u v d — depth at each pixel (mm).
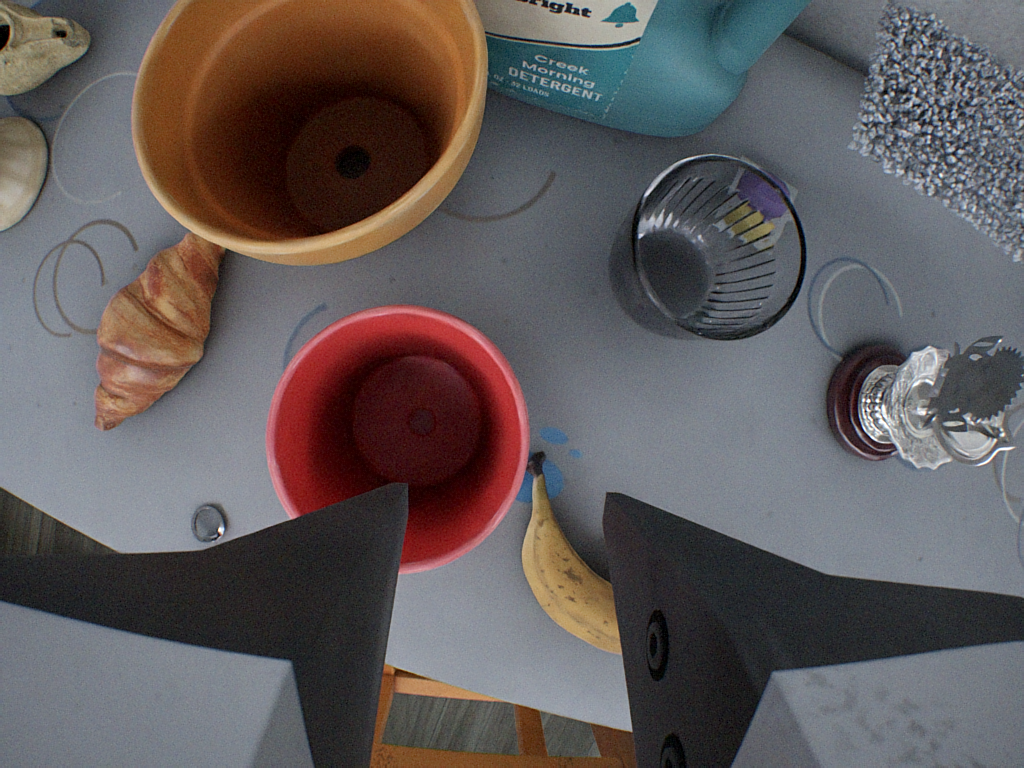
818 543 342
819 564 343
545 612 340
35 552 1224
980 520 345
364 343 269
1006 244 241
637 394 336
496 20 236
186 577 50
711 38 256
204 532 333
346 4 238
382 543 75
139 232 325
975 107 238
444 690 1117
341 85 300
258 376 330
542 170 329
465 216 330
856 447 328
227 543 61
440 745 1264
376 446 325
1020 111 237
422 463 326
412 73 276
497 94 327
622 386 335
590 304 333
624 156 330
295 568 56
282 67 267
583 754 1273
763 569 61
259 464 332
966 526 345
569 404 335
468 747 1266
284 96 285
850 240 335
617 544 89
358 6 239
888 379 310
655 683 64
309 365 243
